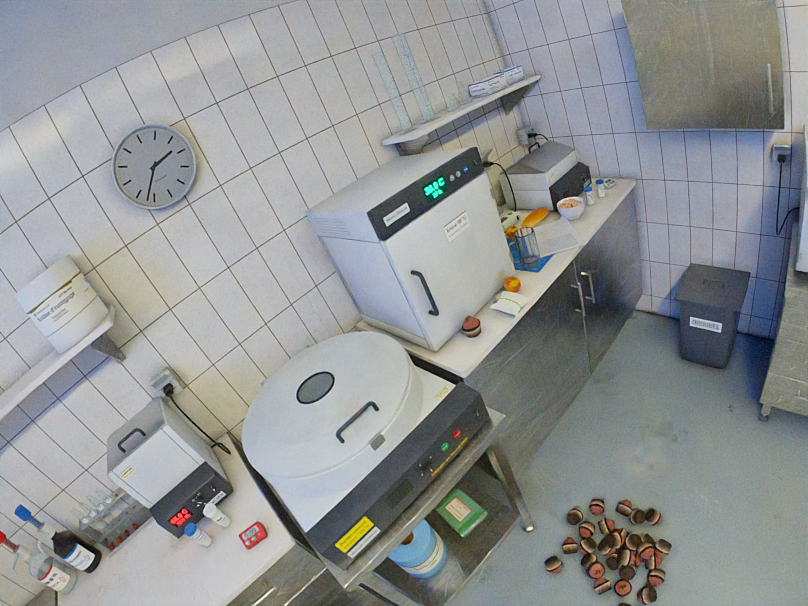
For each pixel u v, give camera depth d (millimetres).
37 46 709
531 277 1442
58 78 778
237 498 1039
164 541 964
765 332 1703
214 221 1192
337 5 1284
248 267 1299
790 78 1026
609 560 1223
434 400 1105
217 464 1134
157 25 920
